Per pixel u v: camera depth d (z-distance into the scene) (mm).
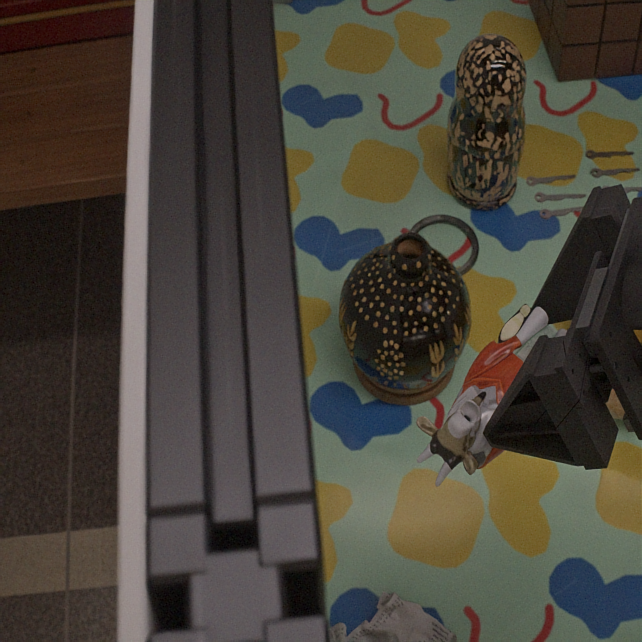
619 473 997
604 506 977
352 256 1158
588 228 632
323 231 1180
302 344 267
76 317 2194
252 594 229
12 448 2016
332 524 977
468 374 679
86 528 1916
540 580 938
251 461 248
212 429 263
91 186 1690
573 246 647
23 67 1847
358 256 1158
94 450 2010
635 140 1250
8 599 1837
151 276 280
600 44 1279
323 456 1019
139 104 318
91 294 2226
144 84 323
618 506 977
